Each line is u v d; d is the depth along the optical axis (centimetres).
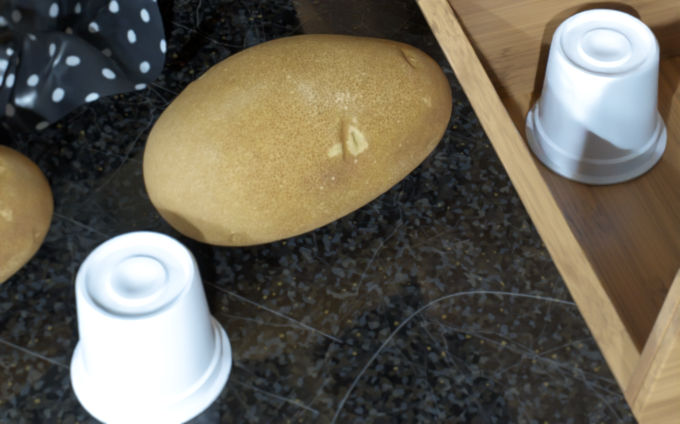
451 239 57.8
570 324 55.2
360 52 56.6
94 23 63.8
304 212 54.6
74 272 56.6
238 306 55.6
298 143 54.0
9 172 53.8
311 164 54.1
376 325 55.1
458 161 60.5
